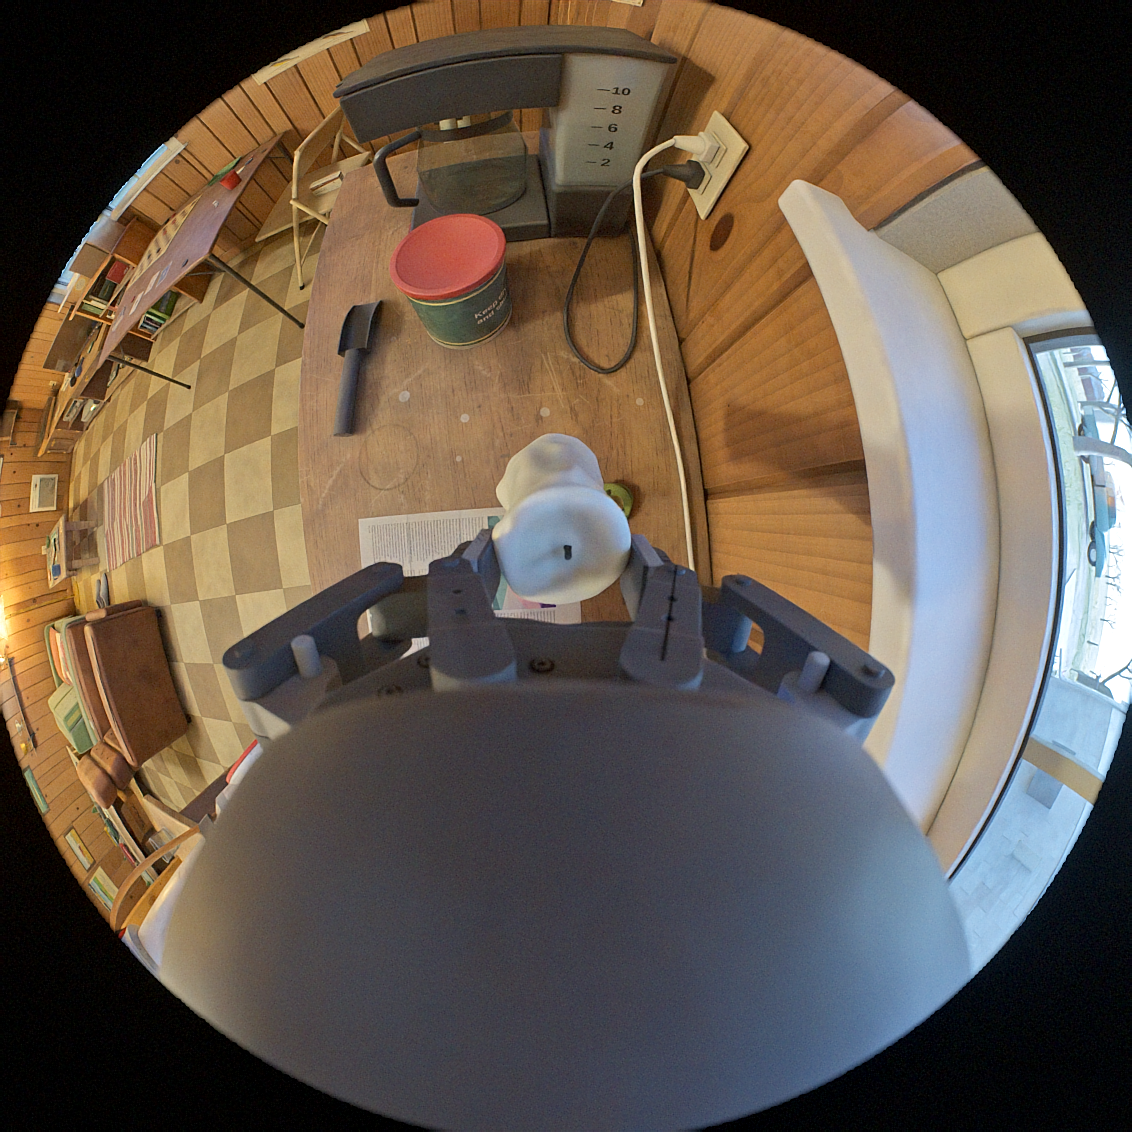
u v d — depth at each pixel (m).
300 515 1.225
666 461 0.403
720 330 0.295
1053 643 0.072
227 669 0.051
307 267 1.097
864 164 0.057
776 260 0.181
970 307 0.084
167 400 1.095
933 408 0.108
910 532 0.115
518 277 0.371
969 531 0.115
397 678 0.059
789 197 0.108
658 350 0.355
